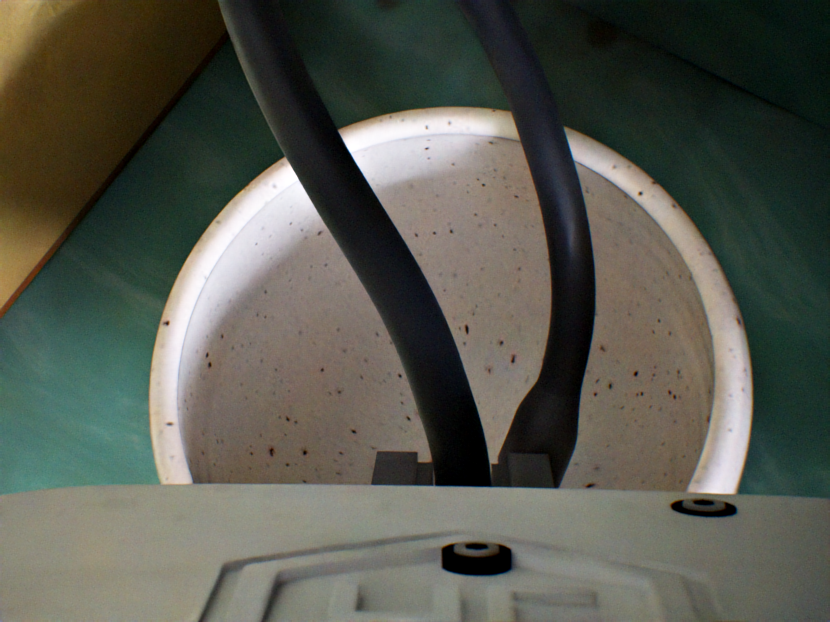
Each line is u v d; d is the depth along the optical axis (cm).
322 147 25.3
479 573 17.1
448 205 36.2
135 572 17.0
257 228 34.5
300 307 36.8
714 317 31.8
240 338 35.8
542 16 42.0
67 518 18.8
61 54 37.7
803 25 36.8
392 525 18.3
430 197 36.0
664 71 41.2
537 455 26.9
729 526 18.5
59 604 16.3
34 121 38.1
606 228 35.1
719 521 18.6
